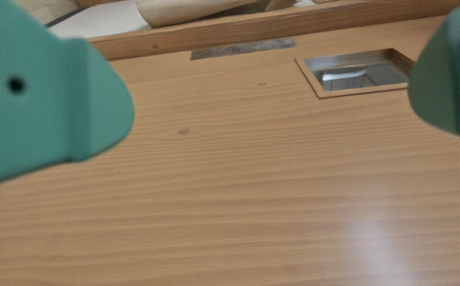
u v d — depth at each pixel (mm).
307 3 1004
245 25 930
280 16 917
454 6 894
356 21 924
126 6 1577
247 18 924
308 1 1029
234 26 932
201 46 980
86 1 1793
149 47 981
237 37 959
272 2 936
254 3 1019
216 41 968
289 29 941
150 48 984
